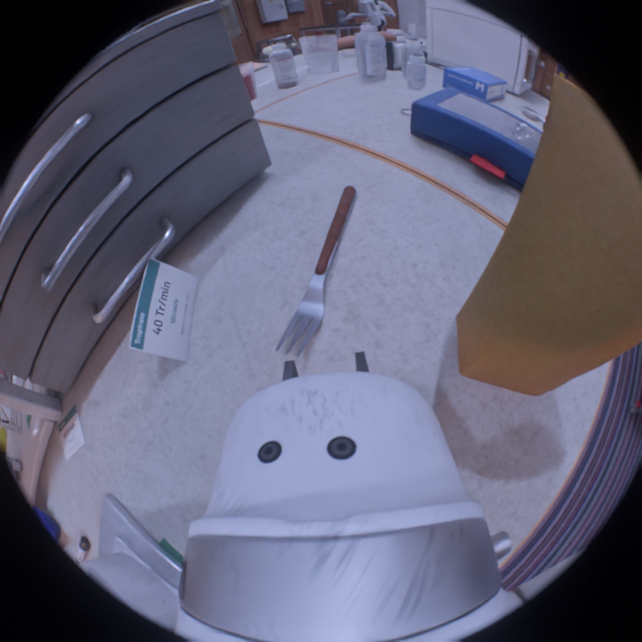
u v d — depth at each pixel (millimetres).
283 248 258
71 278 169
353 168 295
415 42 317
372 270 236
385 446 54
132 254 224
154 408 213
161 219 229
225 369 219
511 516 132
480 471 158
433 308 215
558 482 131
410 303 220
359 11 2232
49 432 198
